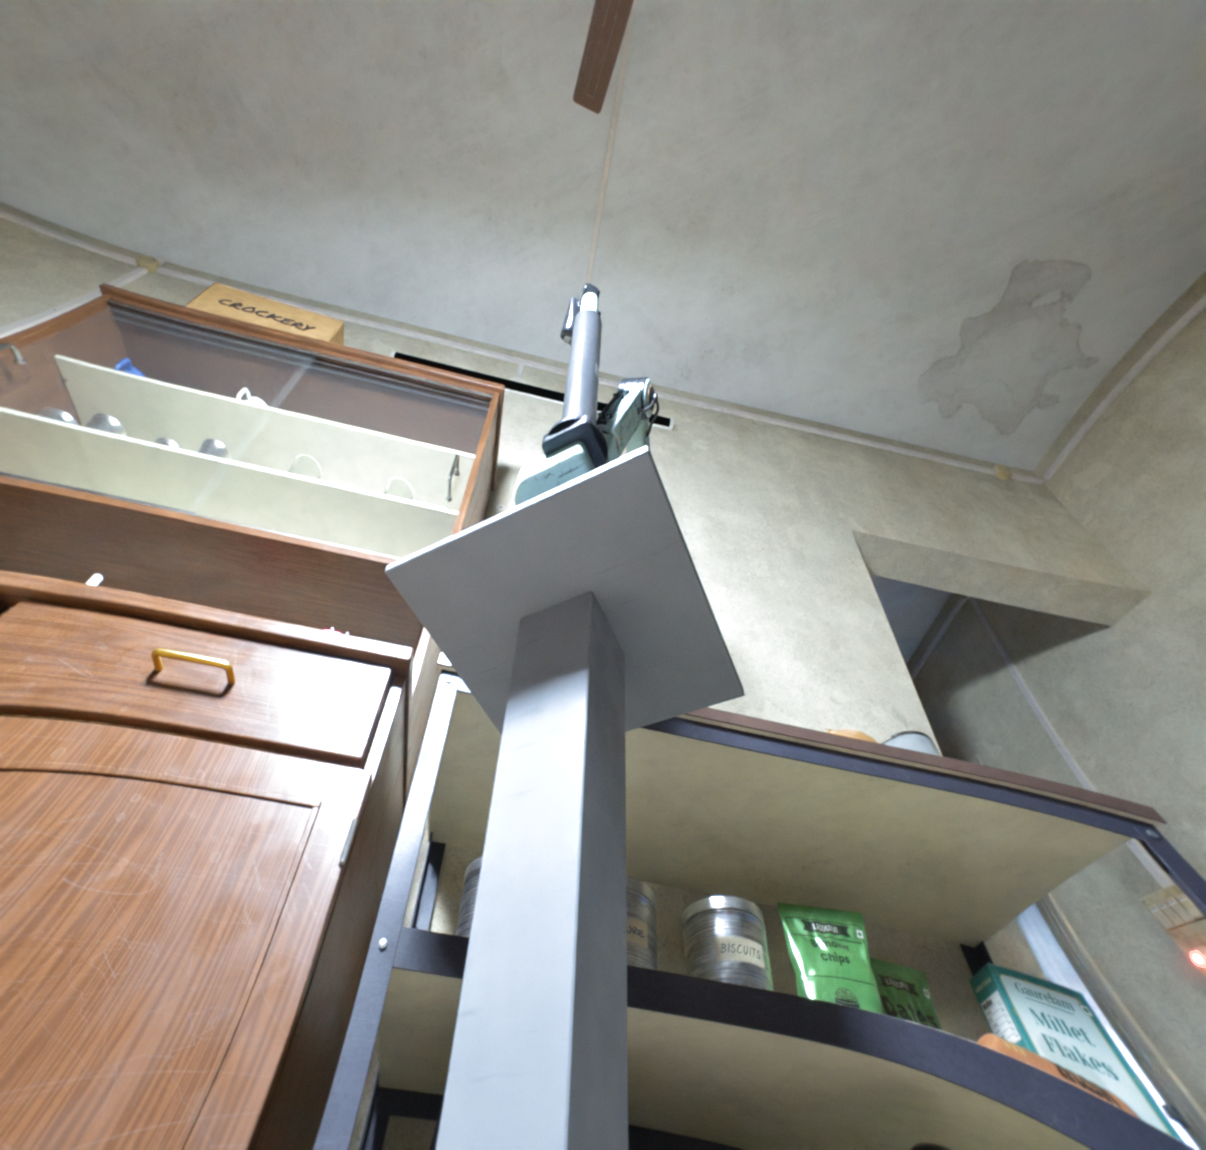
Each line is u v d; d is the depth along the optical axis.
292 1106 0.729
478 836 1.236
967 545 2.446
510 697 0.687
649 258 2.588
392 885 0.760
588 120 2.345
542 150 2.405
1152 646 2.413
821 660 1.853
